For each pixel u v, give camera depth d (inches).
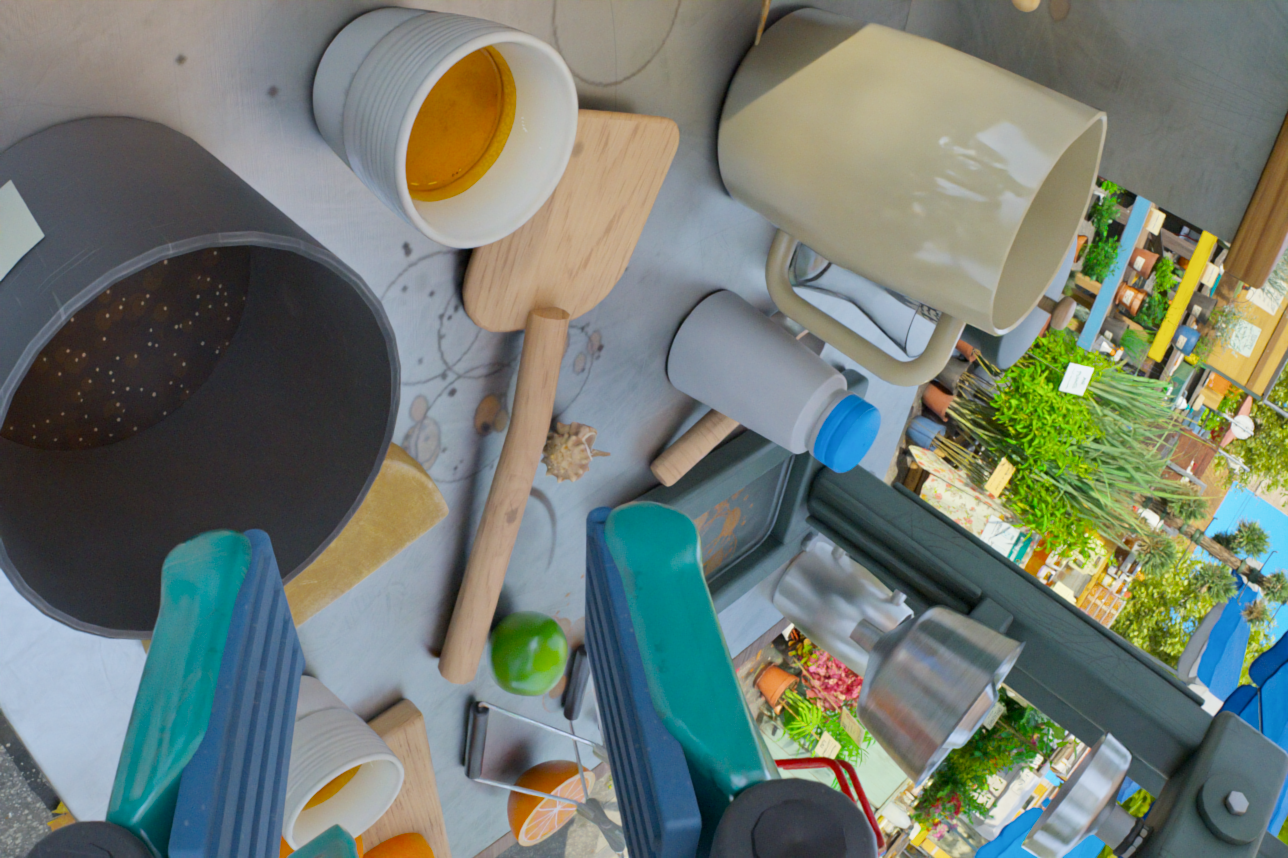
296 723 15.02
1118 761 18.66
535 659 19.14
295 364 10.56
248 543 4.11
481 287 14.02
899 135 13.91
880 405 30.66
